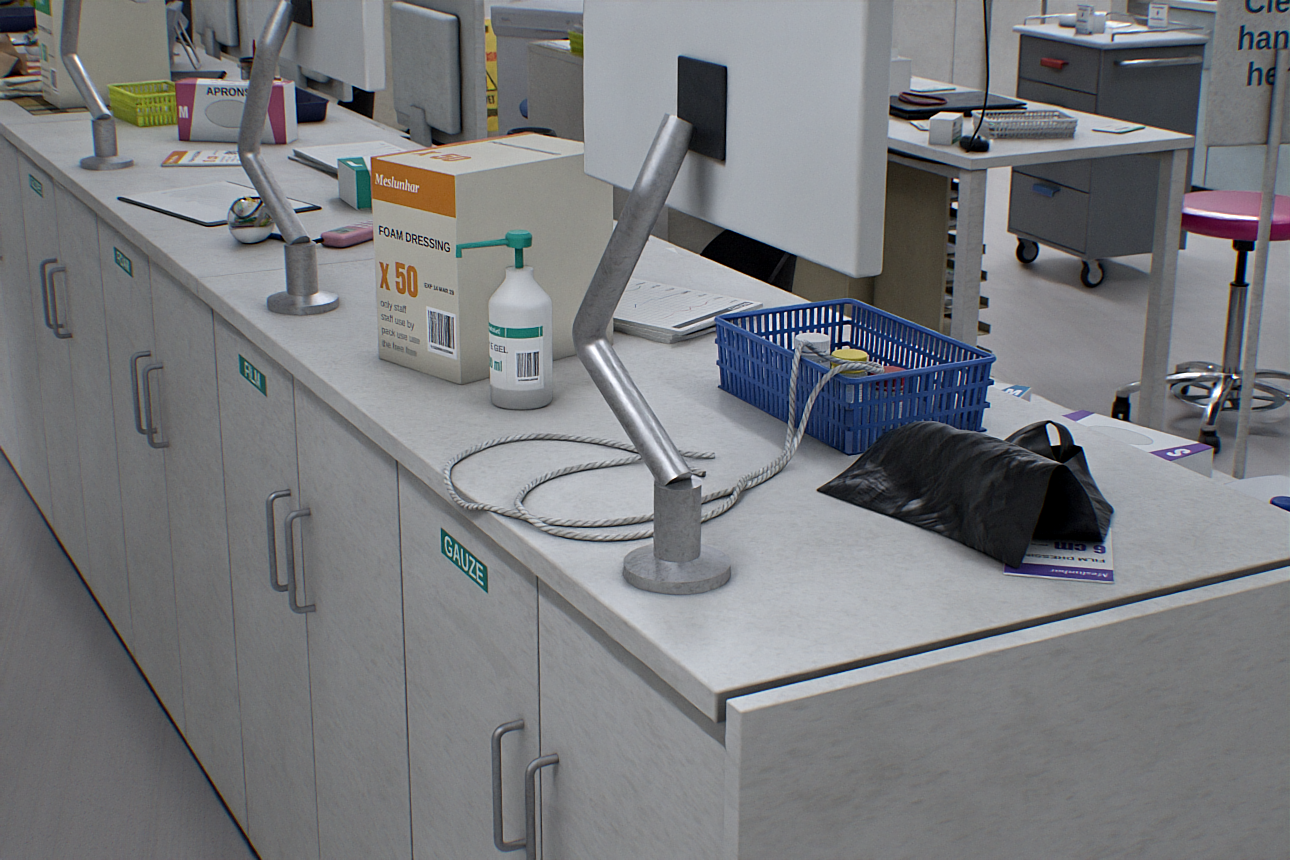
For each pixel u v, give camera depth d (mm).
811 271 5981
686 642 1628
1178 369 5850
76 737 3701
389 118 9733
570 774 1887
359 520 2377
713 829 1623
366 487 2333
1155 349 5137
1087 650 1668
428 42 4045
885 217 5728
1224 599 1732
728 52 1598
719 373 2388
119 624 3908
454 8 3980
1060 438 1942
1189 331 6551
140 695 3874
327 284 2816
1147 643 1701
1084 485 1930
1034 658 1641
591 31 1819
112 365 3596
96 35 4362
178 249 3030
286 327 2588
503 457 2082
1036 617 1684
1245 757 1807
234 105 3936
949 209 5464
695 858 1662
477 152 2394
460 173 2261
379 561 2330
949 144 4831
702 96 1637
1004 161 4706
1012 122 4908
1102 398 5816
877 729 1579
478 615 2052
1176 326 6612
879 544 1843
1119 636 1682
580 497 1964
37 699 3856
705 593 1728
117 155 3707
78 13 3651
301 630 2687
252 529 2849
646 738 1717
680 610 1692
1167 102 6967
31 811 3431
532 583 1904
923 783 1620
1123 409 5591
